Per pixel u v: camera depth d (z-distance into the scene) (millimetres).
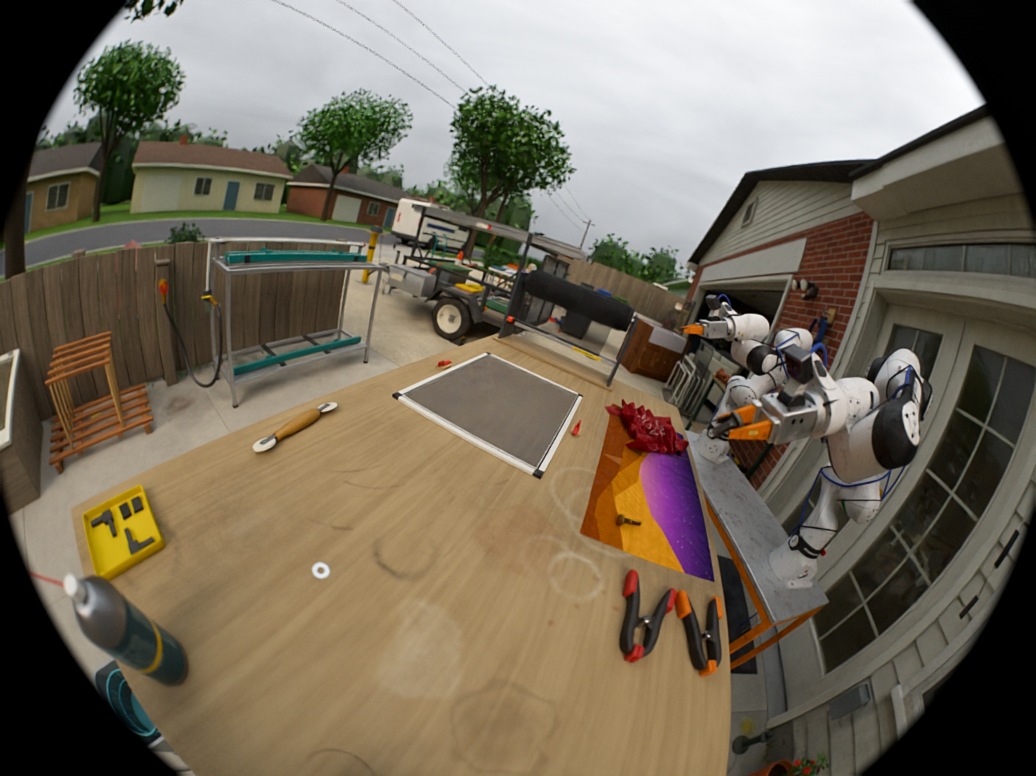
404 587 293
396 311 3995
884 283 913
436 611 278
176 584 125
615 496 589
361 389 649
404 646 222
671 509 589
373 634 221
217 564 186
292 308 2096
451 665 218
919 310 672
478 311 3451
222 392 1378
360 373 2277
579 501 549
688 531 529
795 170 1994
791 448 1586
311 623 198
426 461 522
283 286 1927
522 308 3315
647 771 96
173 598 109
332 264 1826
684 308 6183
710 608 333
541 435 732
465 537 400
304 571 251
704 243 6692
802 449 1440
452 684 196
